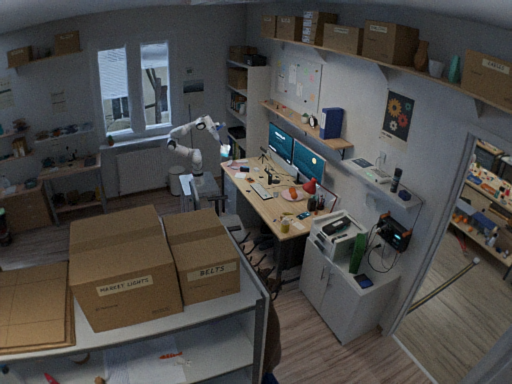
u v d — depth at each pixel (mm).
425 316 2817
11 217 3451
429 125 1902
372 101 2359
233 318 1373
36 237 3579
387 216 2405
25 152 3372
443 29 1583
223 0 2034
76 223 918
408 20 1811
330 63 2719
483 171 3835
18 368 943
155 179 4531
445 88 1708
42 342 695
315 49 2666
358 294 2245
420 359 2377
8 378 806
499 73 1124
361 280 2357
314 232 2710
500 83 1135
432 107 1843
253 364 1182
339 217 2794
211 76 4278
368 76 2329
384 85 2199
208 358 1179
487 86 1209
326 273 2624
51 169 3489
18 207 3453
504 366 1433
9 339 667
